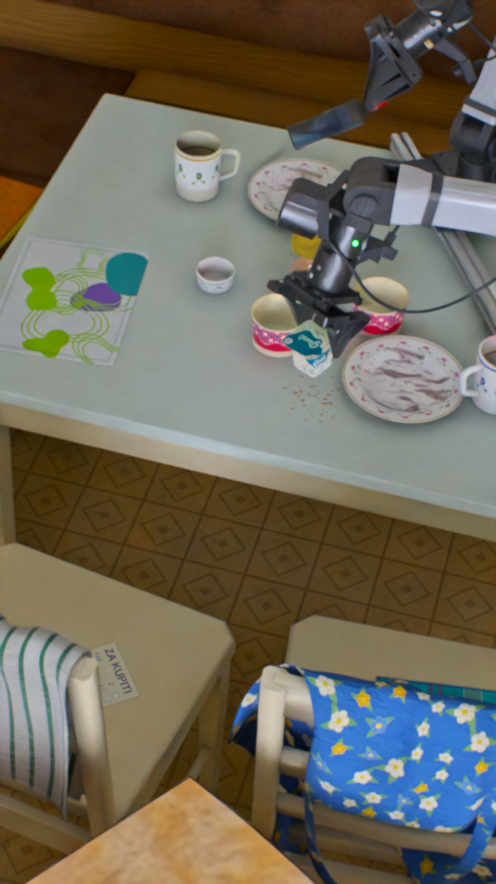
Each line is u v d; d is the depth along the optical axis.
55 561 2.517
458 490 2.271
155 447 2.434
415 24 2.304
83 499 3.227
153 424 2.334
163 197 2.717
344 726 1.833
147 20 3.391
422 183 2.019
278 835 2.181
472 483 2.282
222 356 2.444
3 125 3.337
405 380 2.419
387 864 2.683
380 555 3.162
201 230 2.659
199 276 2.528
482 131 2.584
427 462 2.307
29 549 2.531
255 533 3.186
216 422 2.343
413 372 2.433
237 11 3.307
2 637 1.862
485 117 2.580
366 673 2.394
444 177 2.034
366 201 2.015
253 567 3.124
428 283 2.591
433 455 2.318
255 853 1.793
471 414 2.382
